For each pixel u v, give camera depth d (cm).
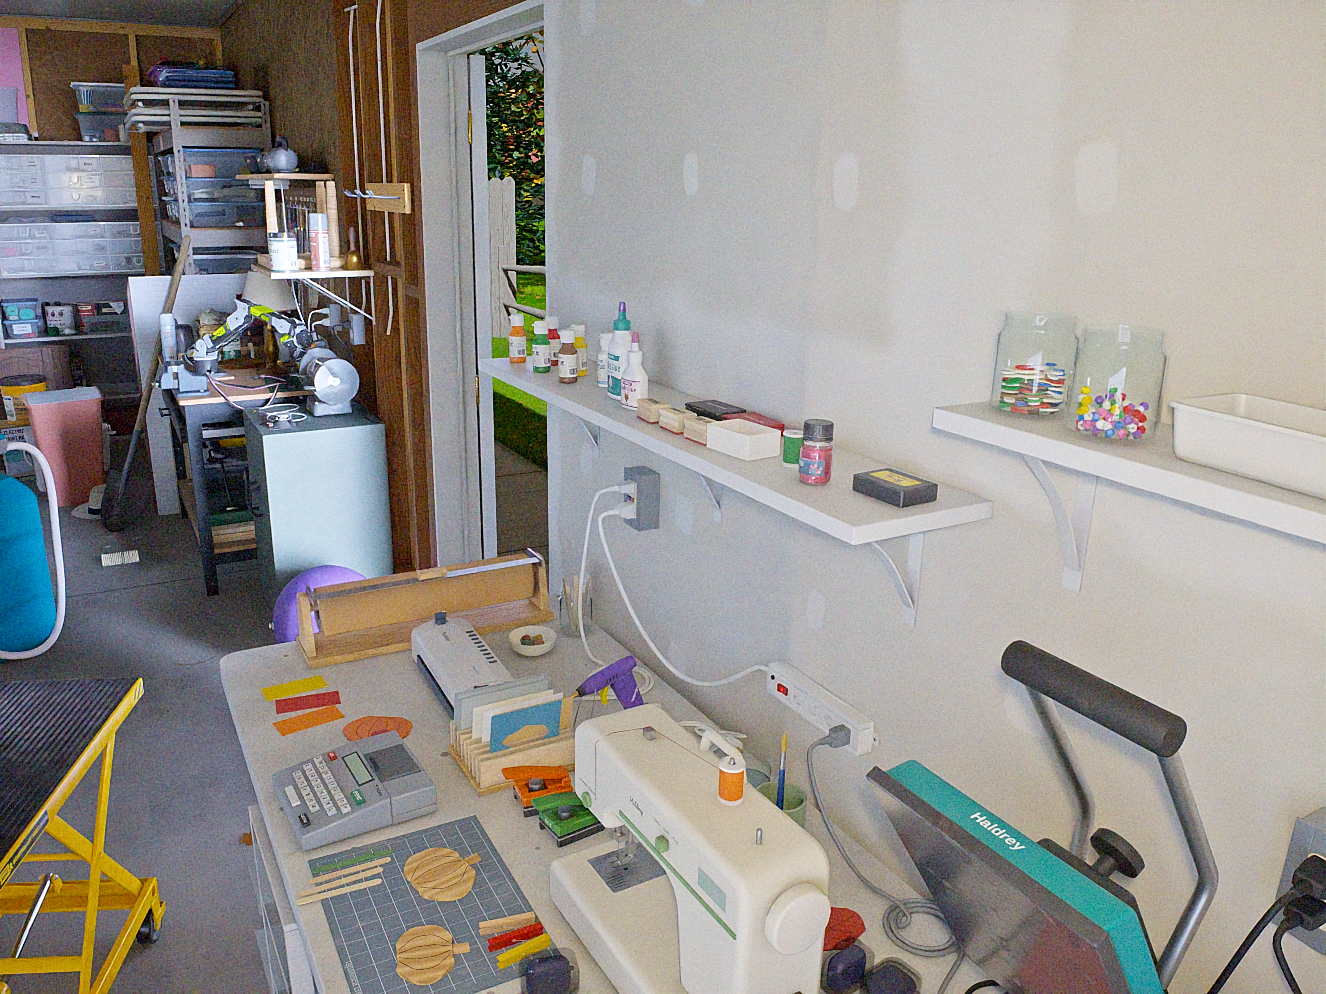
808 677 157.6
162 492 510.3
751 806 107.4
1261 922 82.9
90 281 630.2
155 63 618.0
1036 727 118.4
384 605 202.6
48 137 600.3
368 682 191.6
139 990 209.2
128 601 406.5
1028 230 110.4
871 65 128.4
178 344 472.3
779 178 148.3
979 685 125.8
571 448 227.0
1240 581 94.0
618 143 189.9
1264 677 93.0
